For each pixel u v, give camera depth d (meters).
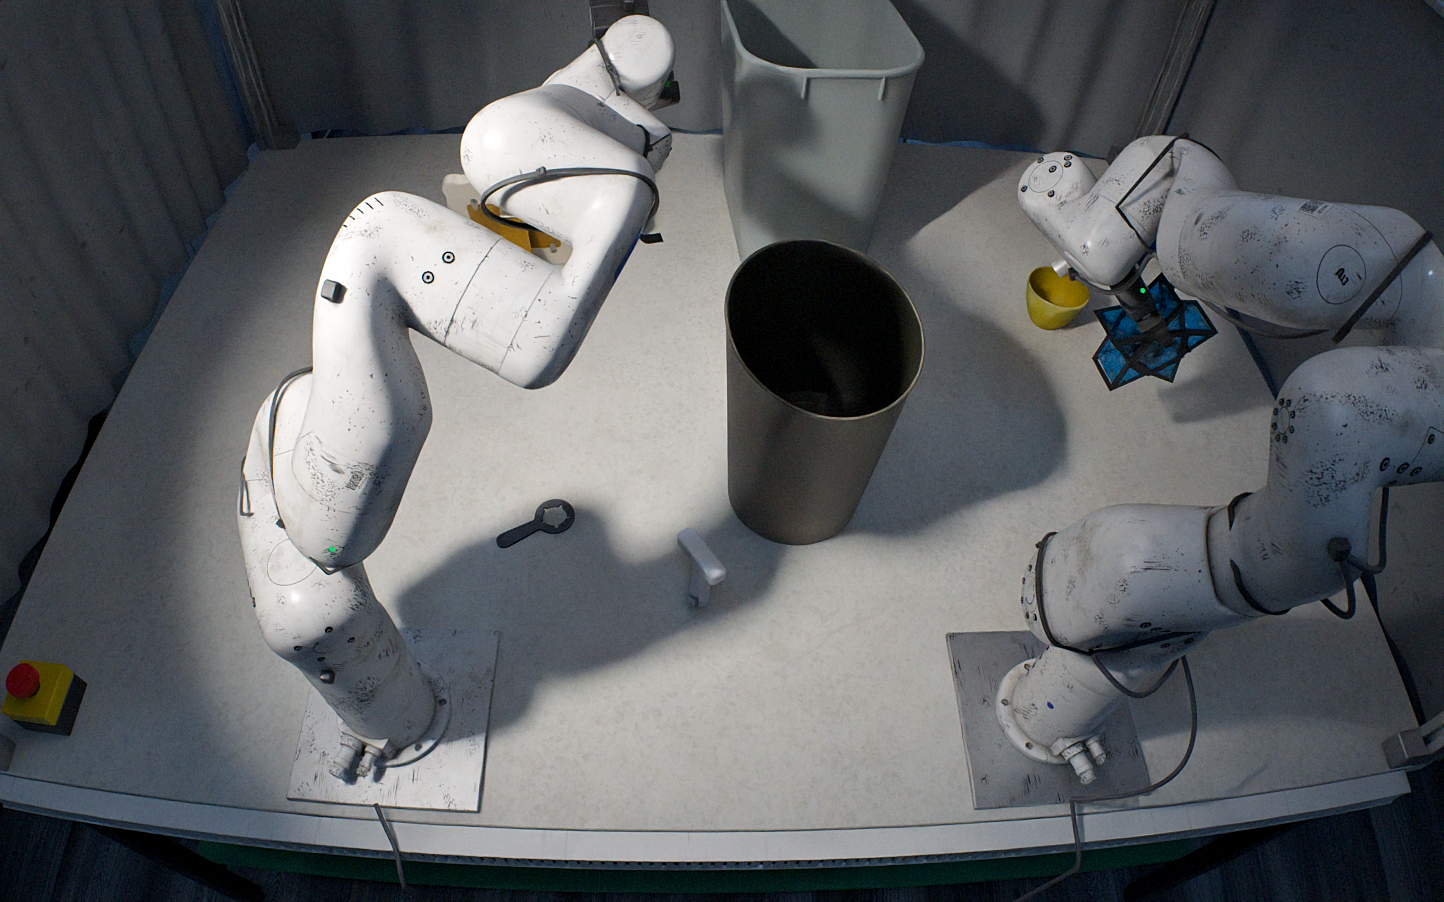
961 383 1.231
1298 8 1.130
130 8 1.118
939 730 0.903
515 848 0.813
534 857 0.808
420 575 1.000
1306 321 0.479
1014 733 0.883
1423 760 0.846
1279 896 1.521
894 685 0.936
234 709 0.880
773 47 1.354
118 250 1.163
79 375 1.085
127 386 1.173
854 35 1.322
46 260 1.010
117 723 0.856
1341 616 0.485
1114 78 1.527
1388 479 0.416
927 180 1.560
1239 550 0.518
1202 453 1.166
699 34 1.471
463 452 1.118
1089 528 0.604
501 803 0.838
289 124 1.584
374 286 0.511
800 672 0.943
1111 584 0.567
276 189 1.488
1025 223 1.491
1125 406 1.217
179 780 0.823
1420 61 0.886
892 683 0.937
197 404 1.155
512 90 1.559
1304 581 0.466
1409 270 0.452
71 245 1.051
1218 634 0.981
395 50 1.492
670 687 0.927
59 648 0.905
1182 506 0.588
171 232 1.301
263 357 1.216
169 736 0.853
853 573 1.025
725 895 1.546
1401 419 0.396
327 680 0.678
